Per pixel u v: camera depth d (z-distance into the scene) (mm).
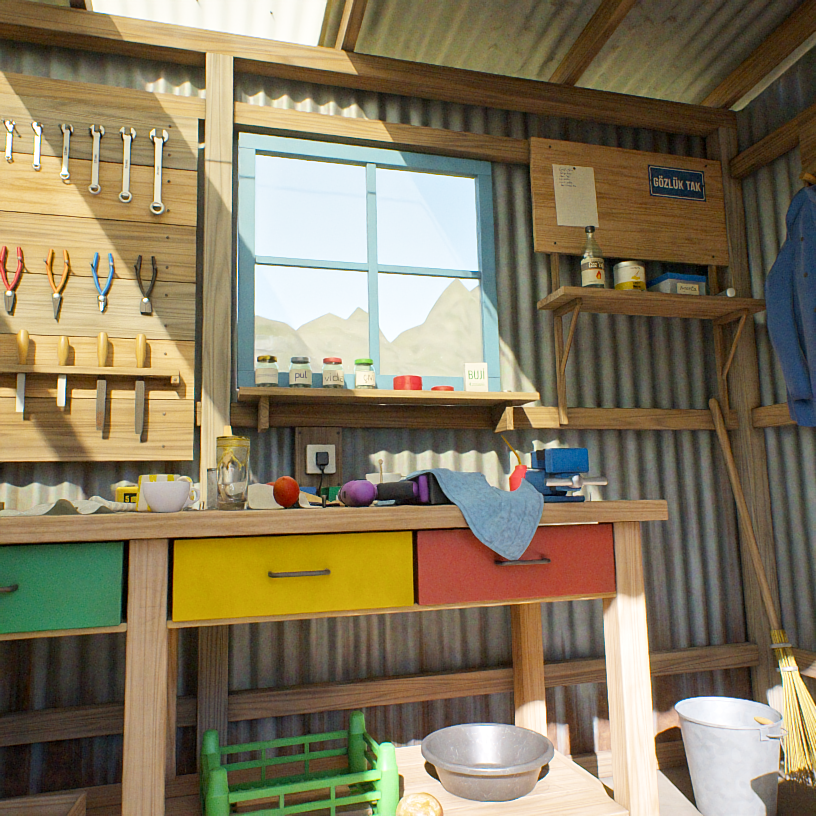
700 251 2545
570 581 1530
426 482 1497
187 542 1325
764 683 2389
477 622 2213
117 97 2066
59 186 1964
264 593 1351
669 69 2605
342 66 2244
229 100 2127
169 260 2019
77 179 1980
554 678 2198
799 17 2304
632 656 1558
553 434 2374
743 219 2609
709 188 2594
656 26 2370
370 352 2187
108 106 2055
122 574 1300
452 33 2364
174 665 1785
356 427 2154
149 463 2007
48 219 1944
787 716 2098
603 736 2290
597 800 1574
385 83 2305
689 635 2411
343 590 1393
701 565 2457
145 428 1941
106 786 1723
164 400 1965
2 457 1835
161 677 1292
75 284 1941
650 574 2415
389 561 1426
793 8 2341
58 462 1953
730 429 2533
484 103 2436
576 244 2405
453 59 2477
